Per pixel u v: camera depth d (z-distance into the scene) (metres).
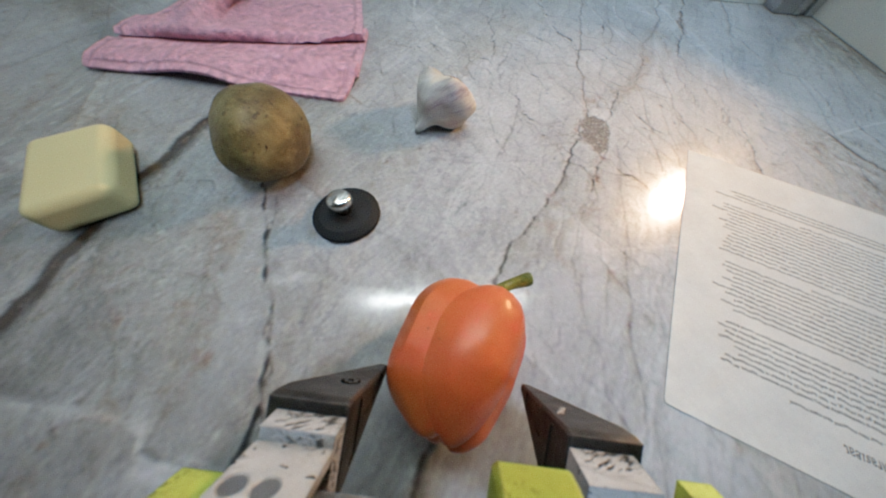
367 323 0.199
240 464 0.071
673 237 0.253
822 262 0.248
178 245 0.220
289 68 0.328
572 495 0.067
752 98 0.375
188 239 0.223
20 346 0.179
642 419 0.180
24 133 0.269
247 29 0.353
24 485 0.147
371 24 0.414
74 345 0.181
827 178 0.305
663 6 0.511
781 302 0.226
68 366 0.175
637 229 0.255
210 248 0.221
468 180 0.272
